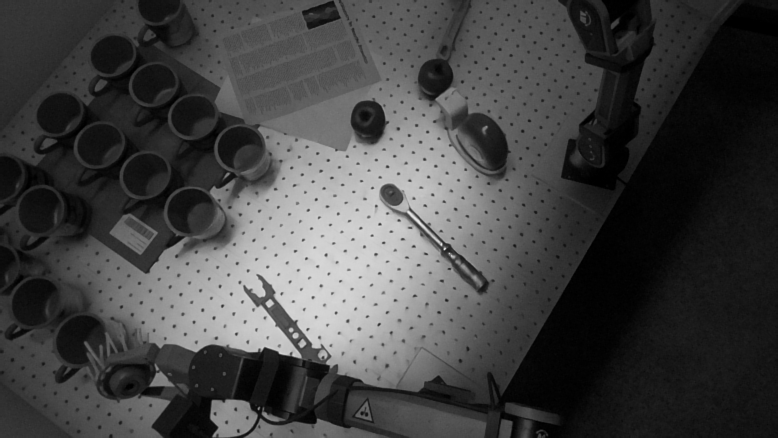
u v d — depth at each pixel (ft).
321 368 2.323
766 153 6.408
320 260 3.536
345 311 3.457
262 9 3.976
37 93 3.840
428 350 3.394
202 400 2.412
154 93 3.753
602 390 5.808
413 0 3.978
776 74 6.644
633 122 3.127
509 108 3.769
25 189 3.386
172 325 3.450
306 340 3.407
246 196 3.644
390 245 3.553
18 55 3.576
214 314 3.463
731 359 5.867
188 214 3.577
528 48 3.875
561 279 3.488
